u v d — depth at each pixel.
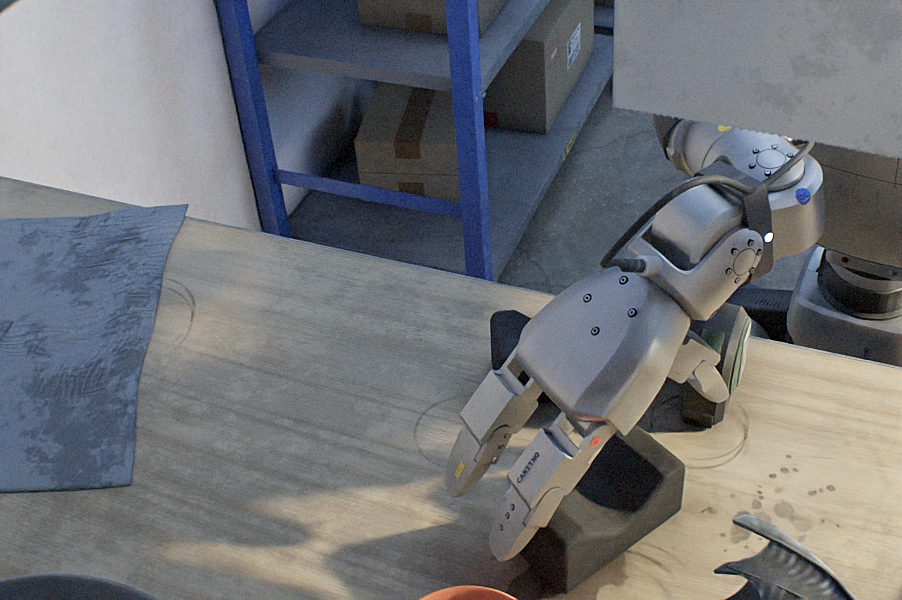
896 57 0.392
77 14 1.435
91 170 1.537
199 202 1.828
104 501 0.708
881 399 0.748
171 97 1.690
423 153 2.063
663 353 0.589
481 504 0.699
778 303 1.057
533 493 0.589
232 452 0.739
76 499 0.709
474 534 0.681
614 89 0.447
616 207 2.369
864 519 0.671
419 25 1.835
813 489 0.693
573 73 2.417
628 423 0.591
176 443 0.747
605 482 0.667
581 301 0.615
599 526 0.635
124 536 0.686
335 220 2.114
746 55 0.415
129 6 1.540
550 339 0.614
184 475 0.724
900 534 0.660
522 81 2.240
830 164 0.874
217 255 0.903
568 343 0.605
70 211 0.960
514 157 2.248
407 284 0.865
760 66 0.416
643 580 0.648
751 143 0.622
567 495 0.656
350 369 0.796
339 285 0.867
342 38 1.841
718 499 0.692
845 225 0.906
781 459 0.714
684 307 0.596
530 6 1.898
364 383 0.785
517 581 0.652
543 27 2.210
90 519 0.696
